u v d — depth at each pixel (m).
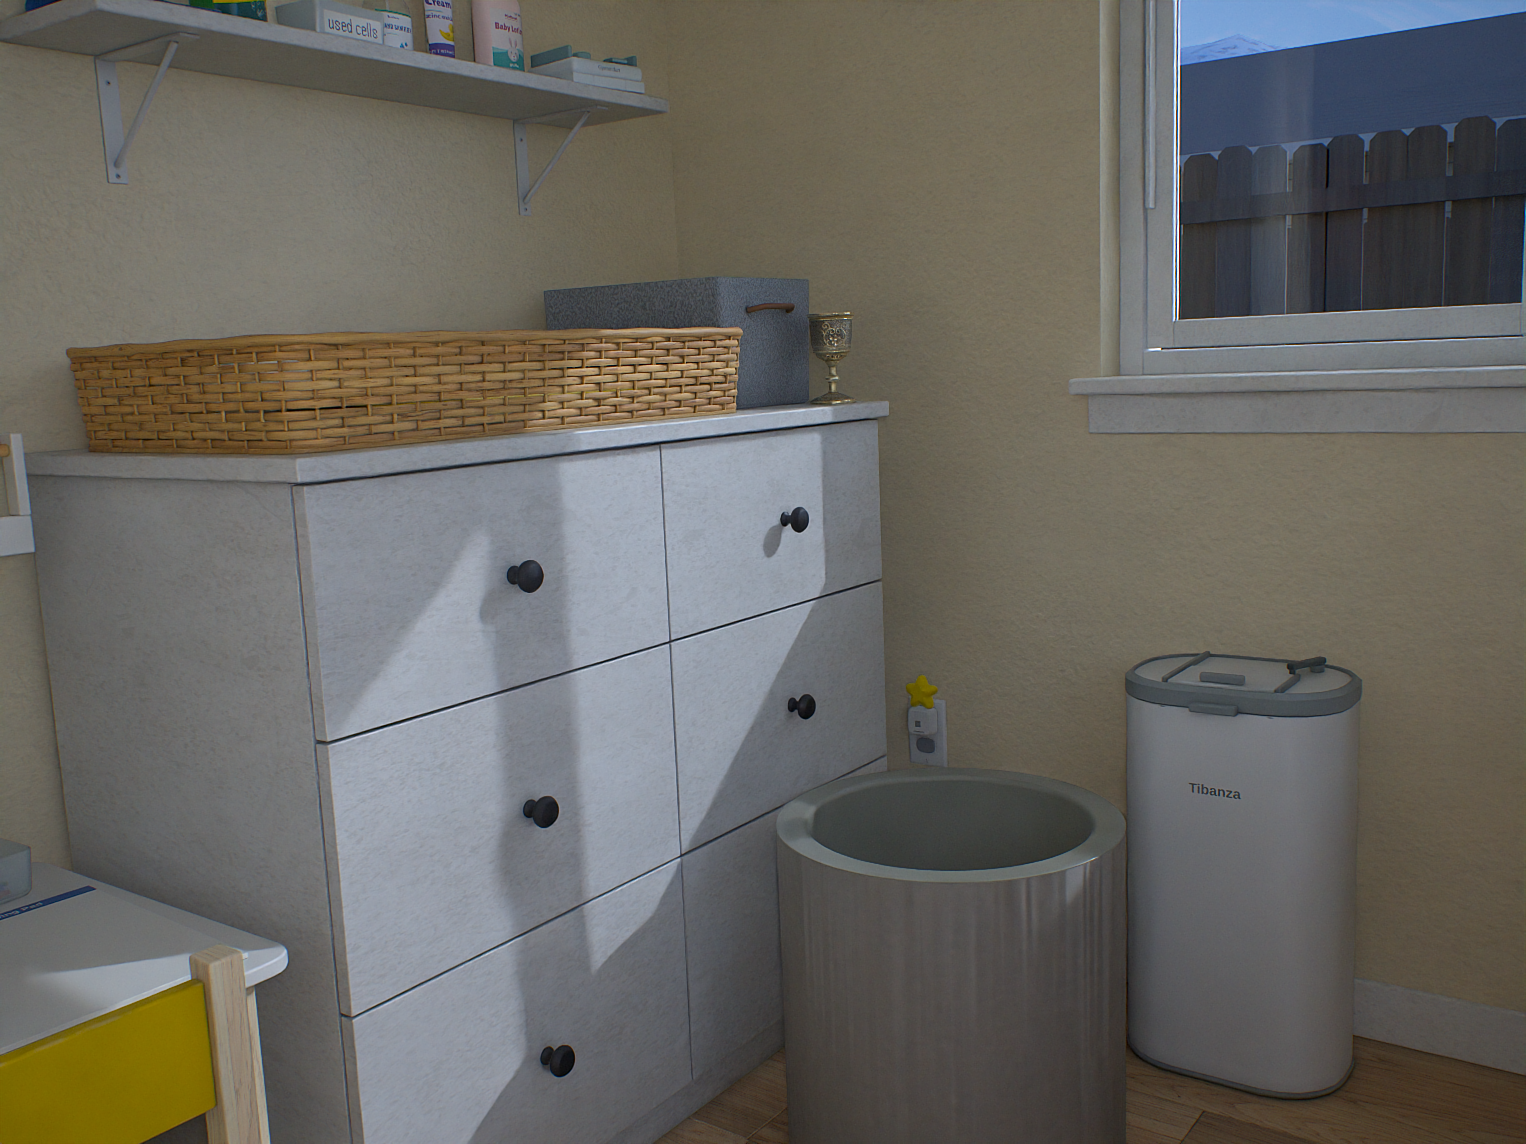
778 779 1.883
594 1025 1.606
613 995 1.631
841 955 1.493
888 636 2.319
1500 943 1.837
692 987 1.754
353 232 1.899
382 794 1.337
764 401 1.990
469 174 2.060
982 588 2.204
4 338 1.533
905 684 2.314
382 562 1.322
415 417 1.390
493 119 2.092
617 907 1.627
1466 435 1.771
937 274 2.168
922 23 2.120
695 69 2.376
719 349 1.777
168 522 1.377
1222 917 1.804
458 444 1.374
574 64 1.999
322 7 1.653
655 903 1.684
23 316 1.549
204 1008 1.030
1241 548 1.957
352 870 1.314
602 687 1.584
